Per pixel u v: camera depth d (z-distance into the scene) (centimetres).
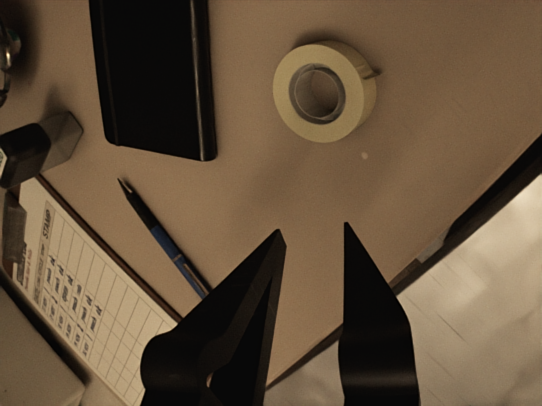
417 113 26.4
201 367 13.8
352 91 25.9
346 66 25.5
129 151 39.9
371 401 12.0
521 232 40.7
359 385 12.1
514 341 44.8
